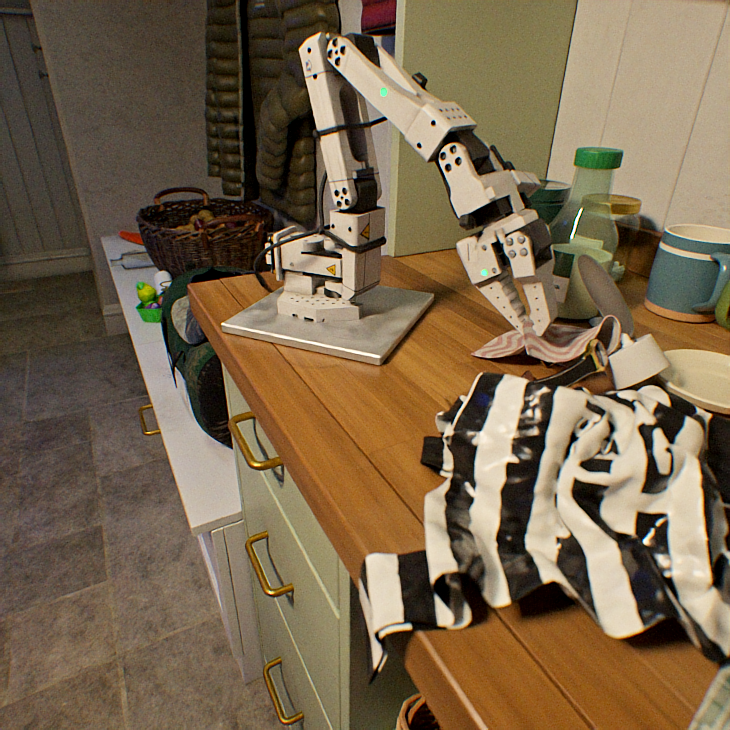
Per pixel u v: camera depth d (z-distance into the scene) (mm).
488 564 259
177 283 1234
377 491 333
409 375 465
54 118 2998
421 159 725
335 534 330
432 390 443
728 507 282
